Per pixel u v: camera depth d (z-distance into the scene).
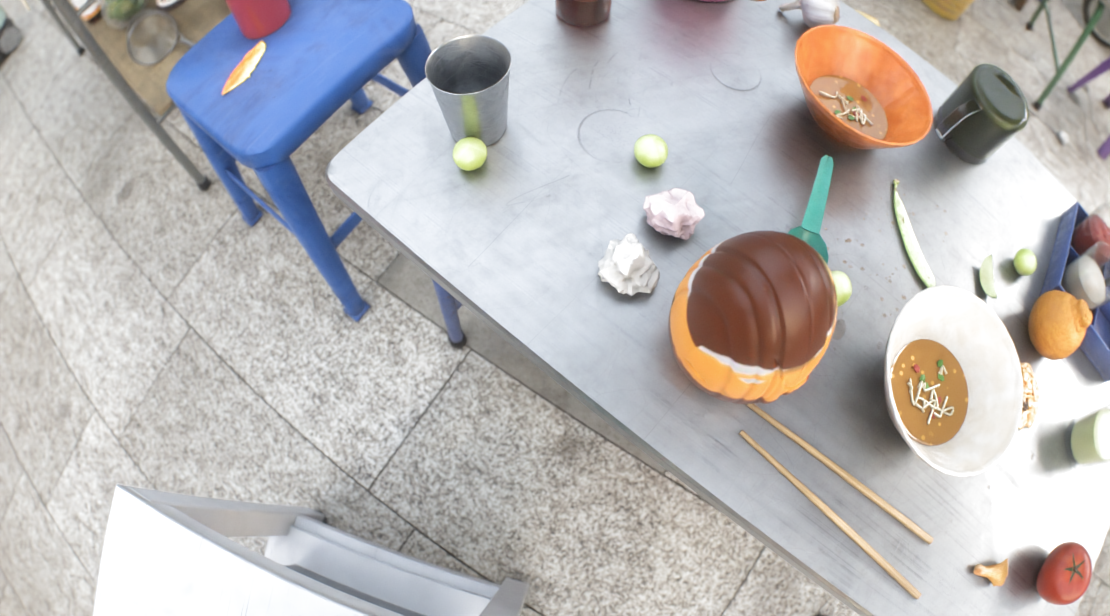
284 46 0.661
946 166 0.516
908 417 0.406
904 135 0.475
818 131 0.521
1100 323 0.452
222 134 0.611
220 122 0.618
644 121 0.517
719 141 0.511
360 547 0.735
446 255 0.467
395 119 0.516
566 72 0.537
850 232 0.482
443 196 0.486
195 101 0.633
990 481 0.401
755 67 0.548
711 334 0.337
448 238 0.473
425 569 0.728
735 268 0.322
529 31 0.557
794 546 0.390
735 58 0.551
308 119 0.630
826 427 0.422
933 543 0.385
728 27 0.568
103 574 0.367
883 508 0.394
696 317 0.347
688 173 0.498
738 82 0.539
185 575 0.377
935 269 0.472
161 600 0.366
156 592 0.368
